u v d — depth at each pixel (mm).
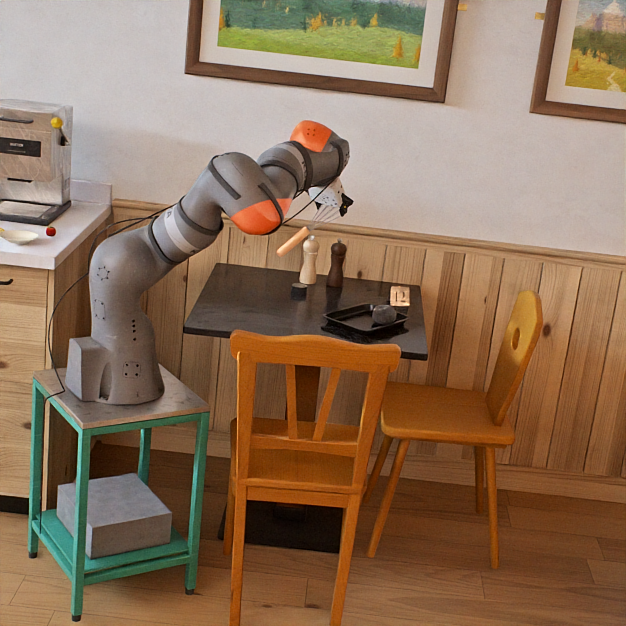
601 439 4109
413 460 4157
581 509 4094
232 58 3757
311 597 3356
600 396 4059
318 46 3734
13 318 3351
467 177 3856
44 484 3512
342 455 3239
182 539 3300
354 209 3905
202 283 3991
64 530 3278
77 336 3690
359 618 3278
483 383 4063
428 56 3730
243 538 3081
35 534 3370
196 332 3256
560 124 3789
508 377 3551
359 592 3410
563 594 3524
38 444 3281
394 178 3867
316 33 3721
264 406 4123
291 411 2960
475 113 3790
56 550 3204
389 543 3710
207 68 3756
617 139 3797
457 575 3564
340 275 3782
